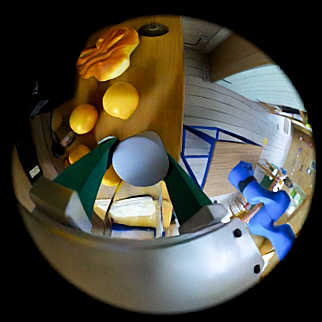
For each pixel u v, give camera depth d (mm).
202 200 58
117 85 84
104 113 147
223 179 475
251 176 331
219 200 1885
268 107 615
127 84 91
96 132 167
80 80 86
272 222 129
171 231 826
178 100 146
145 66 102
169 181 95
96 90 115
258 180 1706
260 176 1625
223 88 713
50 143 160
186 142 1113
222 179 474
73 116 89
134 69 104
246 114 864
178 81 124
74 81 81
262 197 222
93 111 115
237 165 422
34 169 78
